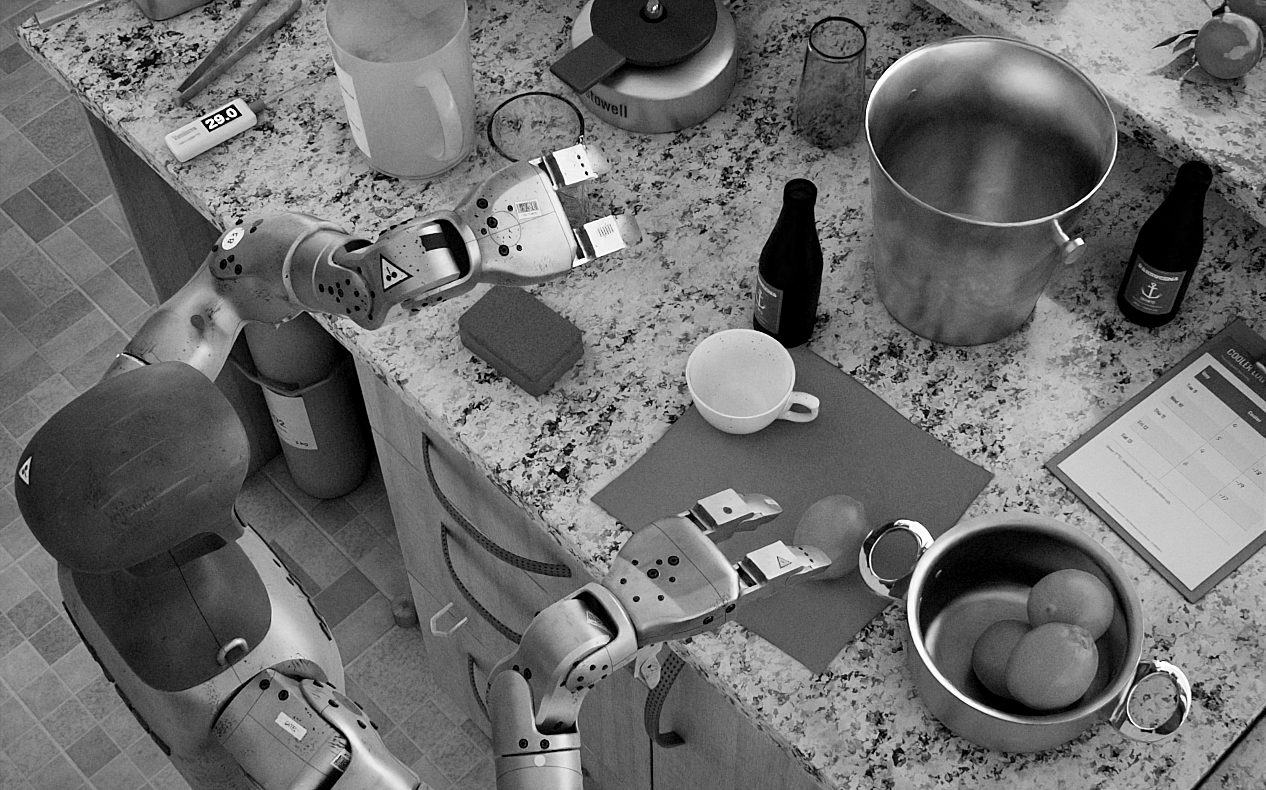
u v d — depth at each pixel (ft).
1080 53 5.179
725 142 5.649
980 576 4.751
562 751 4.028
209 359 4.421
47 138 9.754
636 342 5.239
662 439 5.051
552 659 3.977
